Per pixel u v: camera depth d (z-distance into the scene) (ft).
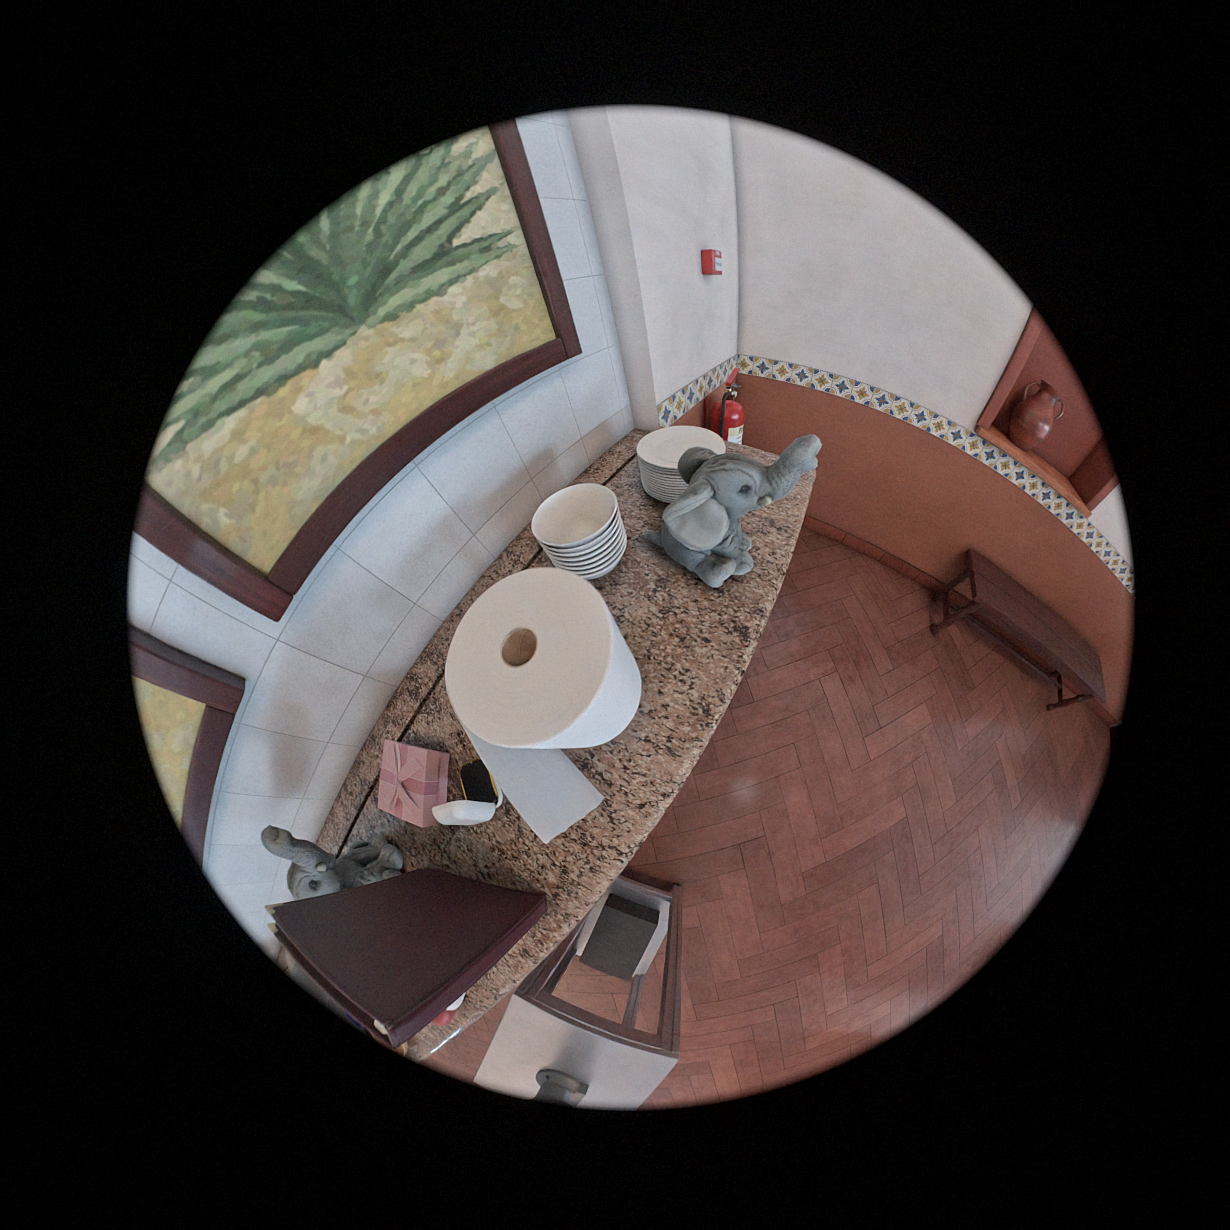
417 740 1.384
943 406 1.806
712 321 2.246
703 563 1.471
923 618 3.772
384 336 0.628
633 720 1.291
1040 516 1.400
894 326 1.511
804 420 3.496
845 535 4.696
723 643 1.401
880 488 3.475
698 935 2.255
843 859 2.381
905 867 1.951
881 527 3.996
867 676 3.614
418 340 0.766
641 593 1.632
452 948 0.407
